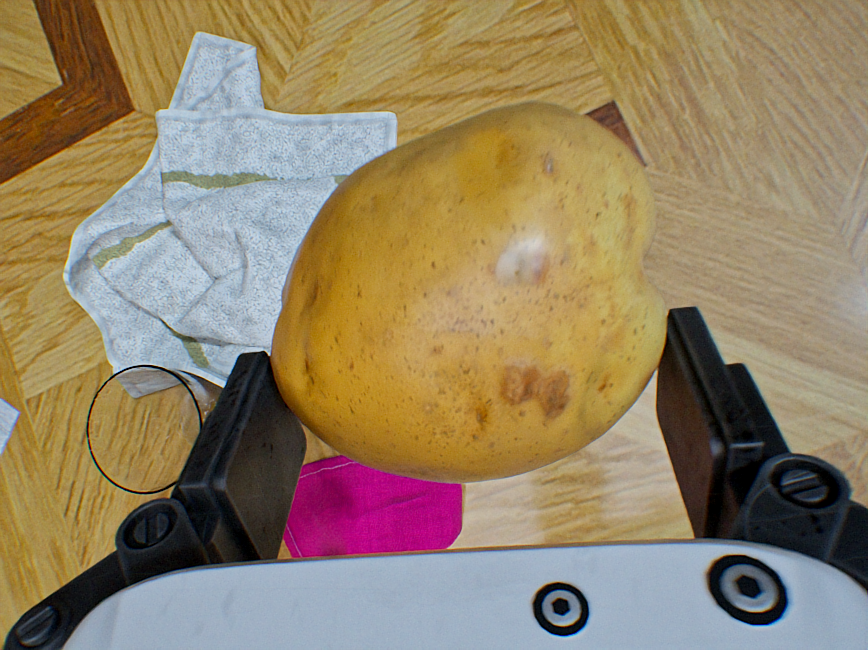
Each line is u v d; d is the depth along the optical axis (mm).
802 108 425
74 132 530
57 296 524
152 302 472
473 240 106
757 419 116
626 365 116
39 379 523
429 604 76
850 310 413
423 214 109
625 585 74
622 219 114
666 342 131
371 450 124
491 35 468
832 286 416
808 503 95
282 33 499
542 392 110
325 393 118
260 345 449
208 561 107
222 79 492
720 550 76
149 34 522
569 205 108
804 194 422
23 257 532
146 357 496
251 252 427
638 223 117
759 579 72
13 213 536
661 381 140
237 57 484
